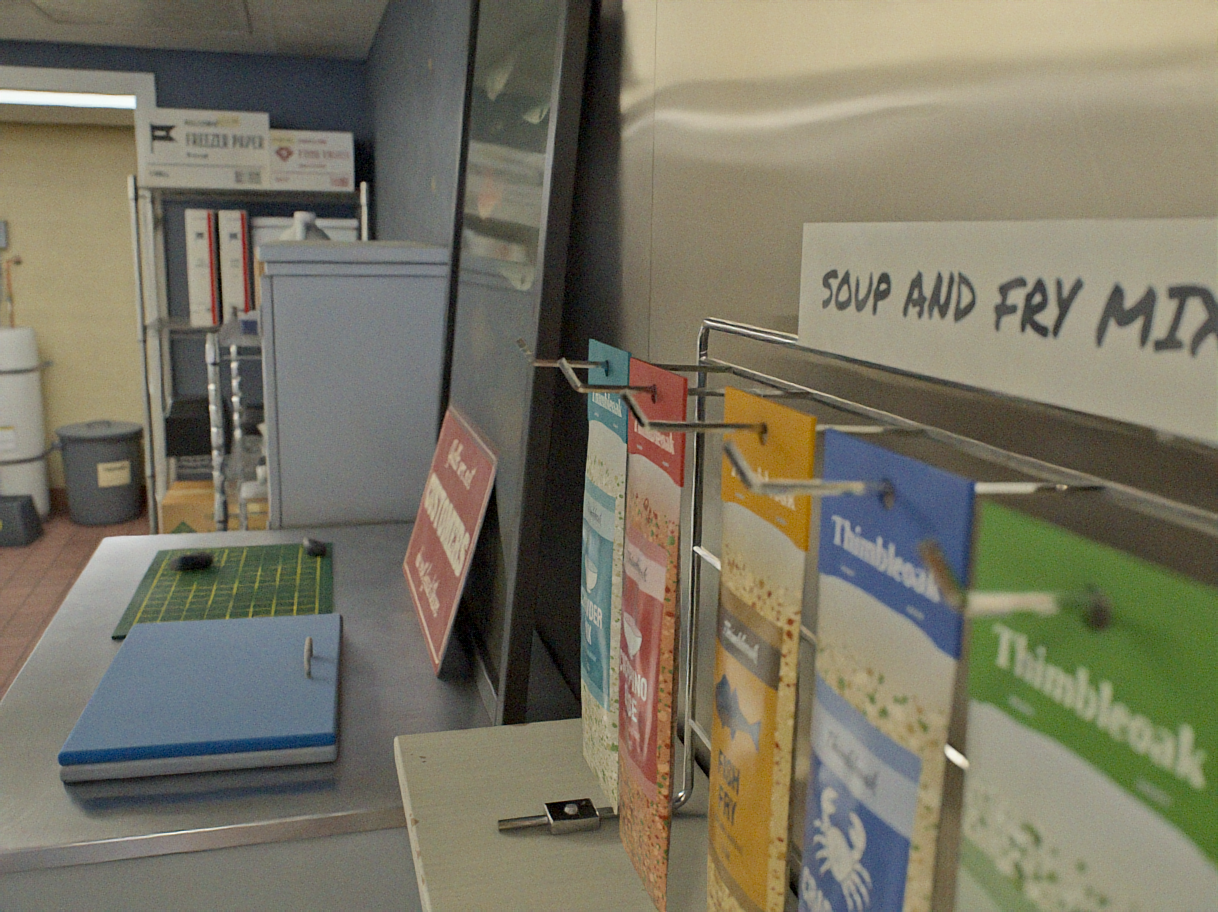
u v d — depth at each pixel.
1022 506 0.422
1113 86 0.367
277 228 3.835
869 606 0.321
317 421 1.768
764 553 0.403
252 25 3.526
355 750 1.009
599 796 0.728
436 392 1.808
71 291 7.256
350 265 1.732
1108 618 0.378
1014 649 0.240
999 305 0.371
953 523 0.279
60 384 7.341
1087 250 0.328
